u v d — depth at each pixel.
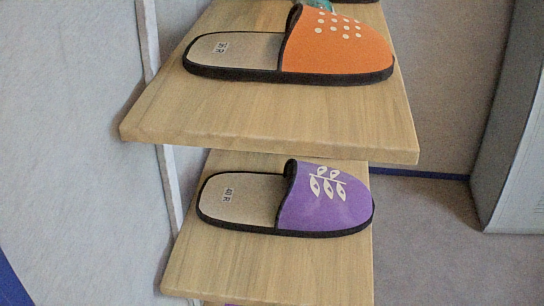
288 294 0.575
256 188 0.720
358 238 0.654
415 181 2.257
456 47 1.825
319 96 0.470
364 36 0.480
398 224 2.013
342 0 0.721
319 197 0.637
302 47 0.467
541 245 1.856
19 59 0.269
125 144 0.476
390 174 2.293
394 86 0.491
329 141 0.405
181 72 0.514
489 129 1.982
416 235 1.955
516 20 1.624
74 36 0.342
